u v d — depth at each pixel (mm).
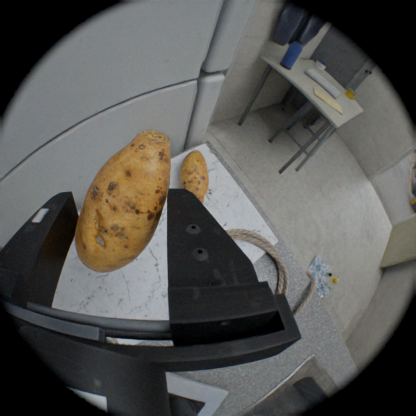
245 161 1581
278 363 307
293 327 57
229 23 180
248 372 292
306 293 371
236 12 162
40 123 153
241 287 64
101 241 103
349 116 1029
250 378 288
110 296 296
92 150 263
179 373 272
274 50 1067
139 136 102
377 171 1821
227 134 1640
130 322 59
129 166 96
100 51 133
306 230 1498
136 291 310
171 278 72
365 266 1541
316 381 295
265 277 366
